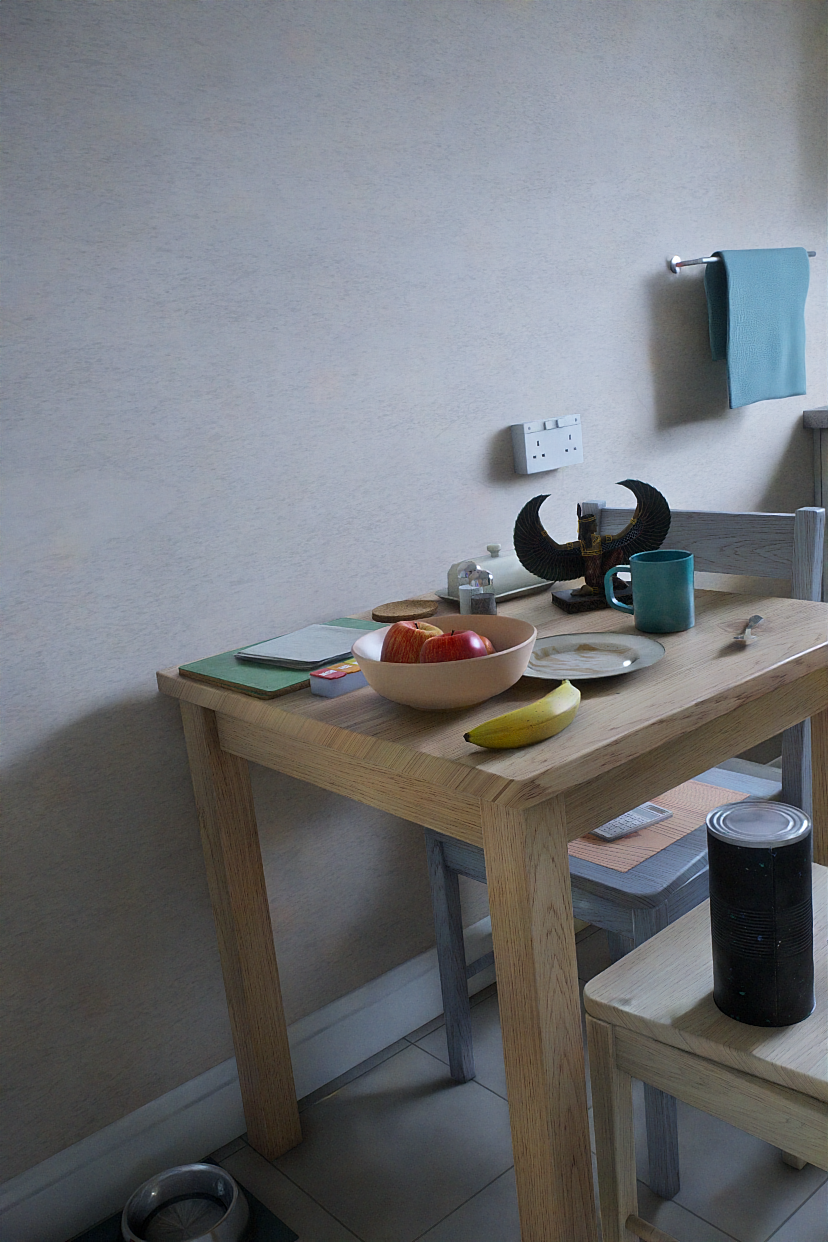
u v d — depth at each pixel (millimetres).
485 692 1209
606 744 1104
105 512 1500
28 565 1441
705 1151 1608
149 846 1602
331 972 1848
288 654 1478
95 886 1554
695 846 1533
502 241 1907
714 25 2202
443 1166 1632
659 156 2142
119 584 1525
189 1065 1689
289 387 1665
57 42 1390
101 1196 1597
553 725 1122
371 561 1803
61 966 1535
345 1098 1802
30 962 1506
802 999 1134
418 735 1179
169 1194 1594
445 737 1165
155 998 1637
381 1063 1881
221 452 1604
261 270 1612
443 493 1886
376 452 1784
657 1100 1496
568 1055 1153
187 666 1503
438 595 1754
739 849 1097
